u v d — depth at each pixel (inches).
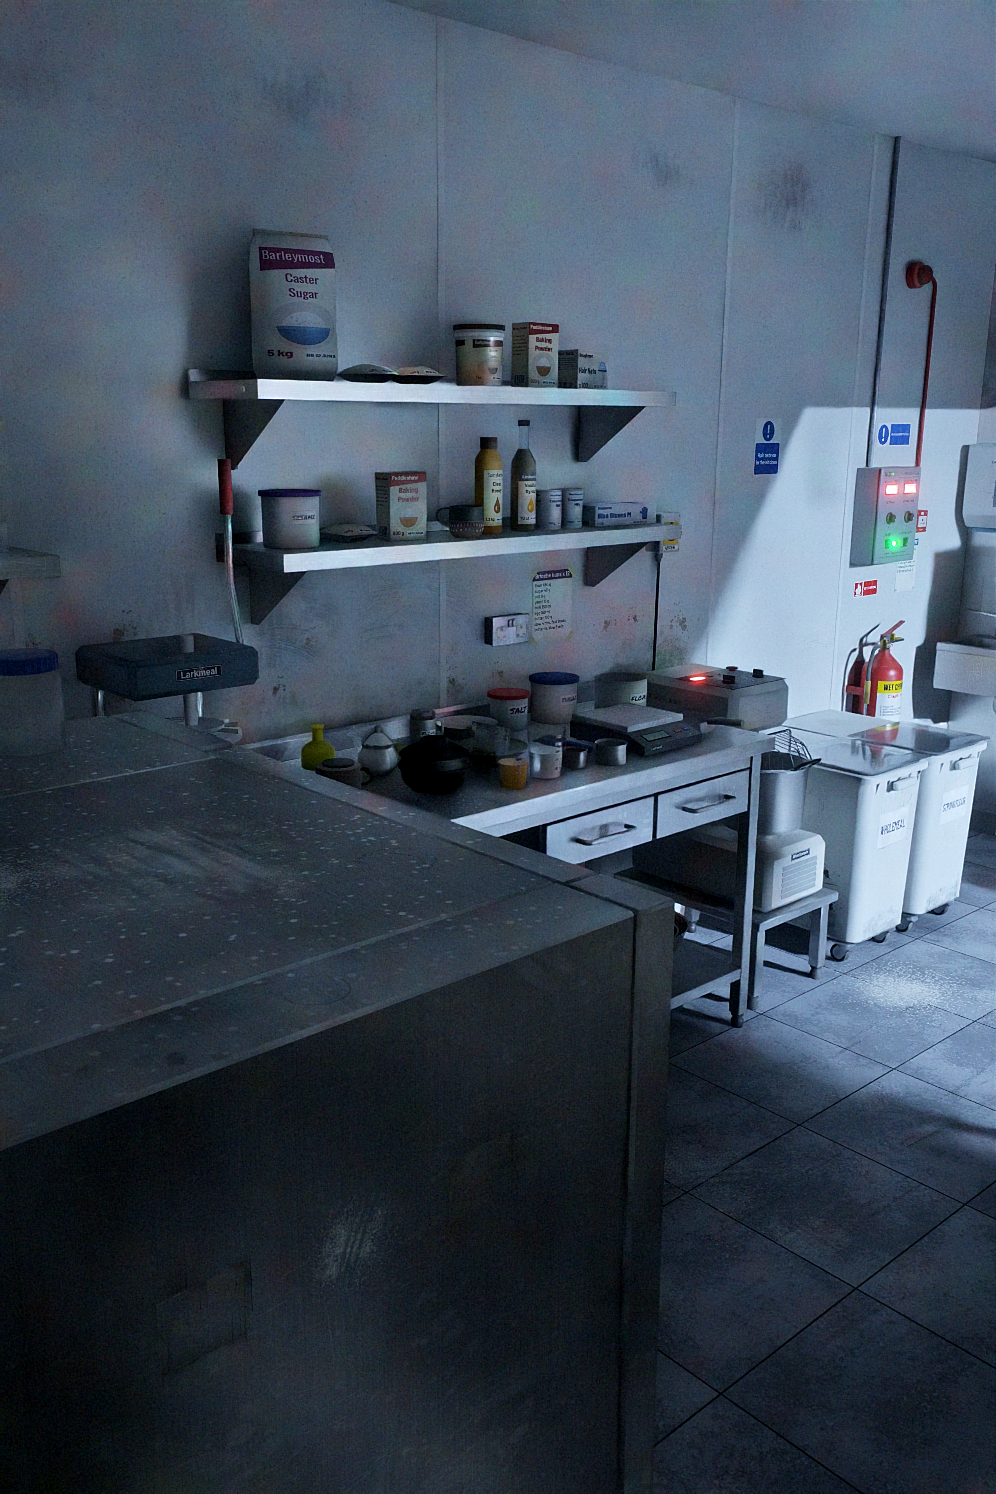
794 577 187.56
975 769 179.58
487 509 135.61
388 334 131.99
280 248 114.00
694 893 162.03
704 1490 86.82
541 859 38.92
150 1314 26.23
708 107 157.17
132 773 47.81
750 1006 156.59
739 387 171.09
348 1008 28.63
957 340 204.74
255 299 114.86
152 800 44.26
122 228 111.59
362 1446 31.16
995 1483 87.82
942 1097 136.87
